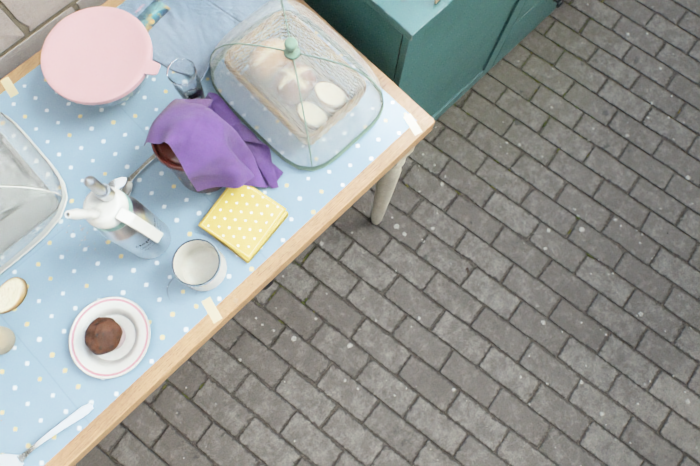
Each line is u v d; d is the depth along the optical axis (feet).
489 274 5.866
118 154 3.471
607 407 5.529
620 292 5.844
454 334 5.689
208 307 3.228
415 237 5.955
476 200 6.084
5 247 3.127
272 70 3.502
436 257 5.902
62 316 3.196
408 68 3.929
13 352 3.136
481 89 6.451
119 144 3.490
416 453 5.376
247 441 5.368
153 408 5.432
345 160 3.495
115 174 3.435
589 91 6.476
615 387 5.585
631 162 6.246
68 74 3.276
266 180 3.410
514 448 5.407
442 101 5.721
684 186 6.183
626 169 6.223
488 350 5.665
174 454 5.323
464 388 5.546
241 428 5.399
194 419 5.411
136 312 3.155
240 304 3.246
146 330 3.127
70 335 3.109
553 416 5.495
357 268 5.851
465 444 5.406
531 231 6.003
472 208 6.059
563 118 6.375
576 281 5.867
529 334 5.706
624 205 6.107
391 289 5.798
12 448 3.002
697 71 6.581
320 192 3.434
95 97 3.234
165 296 3.240
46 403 3.067
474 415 5.480
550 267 5.902
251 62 3.508
